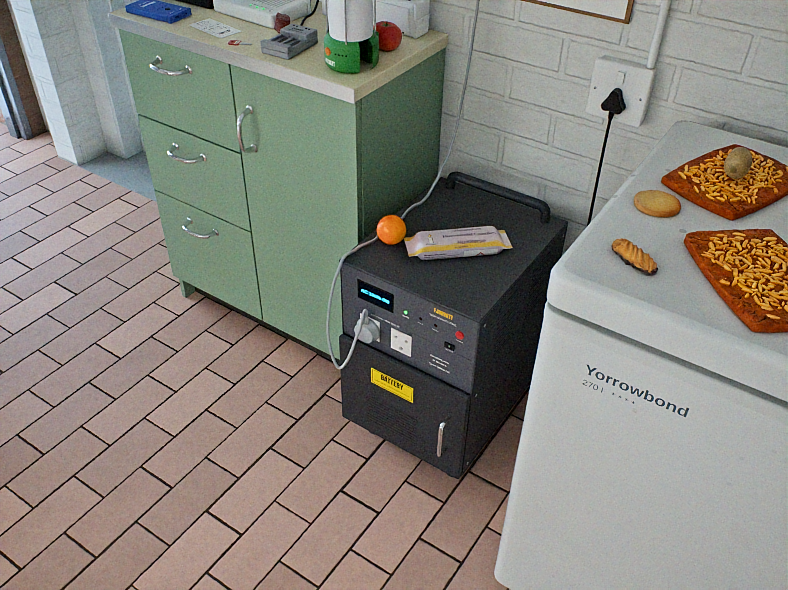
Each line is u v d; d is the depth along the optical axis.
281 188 1.733
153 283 2.360
